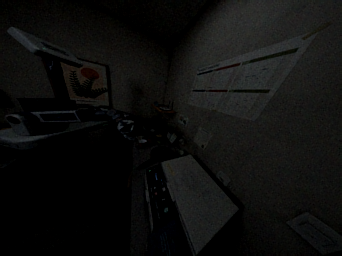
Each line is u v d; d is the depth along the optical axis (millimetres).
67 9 745
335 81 231
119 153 1546
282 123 312
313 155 257
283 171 307
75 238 639
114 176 995
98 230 690
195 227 290
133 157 740
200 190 413
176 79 1101
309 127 264
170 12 731
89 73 974
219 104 541
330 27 239
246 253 399
